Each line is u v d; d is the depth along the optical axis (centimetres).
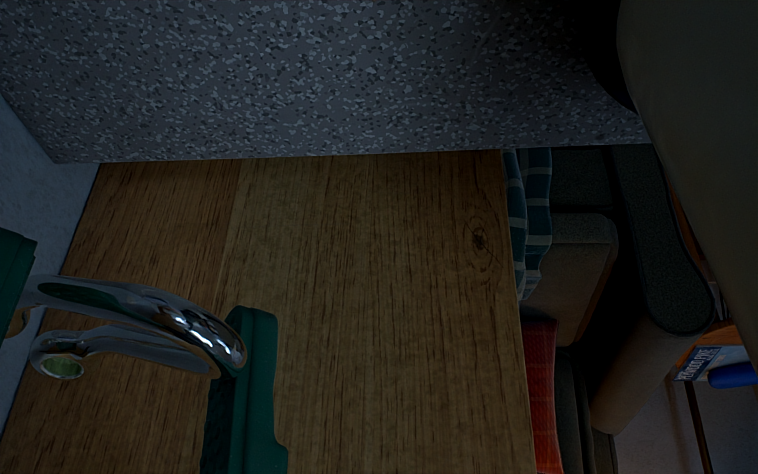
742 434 175.5
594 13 25.9
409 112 34.1
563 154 147.3
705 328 115.5
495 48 30.2
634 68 23.0
